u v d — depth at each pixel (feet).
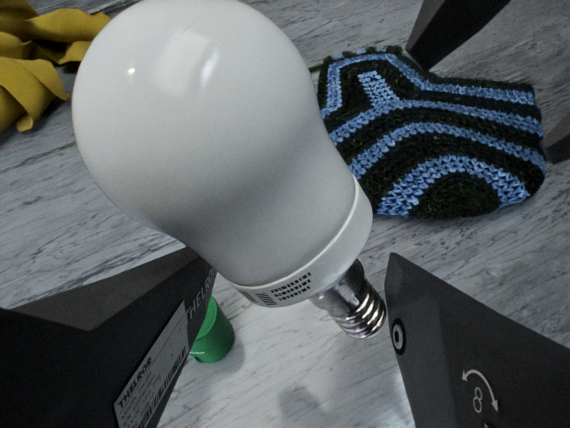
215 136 0.195
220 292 1.054
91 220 1.185
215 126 0.194
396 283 0.330
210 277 0.348
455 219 1.120
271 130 0.207
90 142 0.209
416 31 0.297
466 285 1.027
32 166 1.298
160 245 1.132
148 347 0.248
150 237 1.146
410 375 0.294
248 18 0.212
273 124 0.207
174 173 0.200
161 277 0.260
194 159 0.197
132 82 0.191
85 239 1.155
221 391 0.936
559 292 1.005
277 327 1.001
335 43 1.507
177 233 0.238
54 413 0.172
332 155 0.260
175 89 0.189
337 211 0.256
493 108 1.218
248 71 0.198
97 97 0.200
